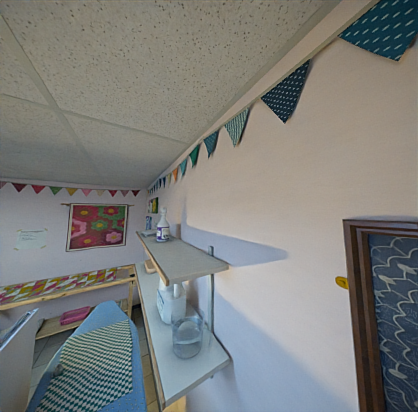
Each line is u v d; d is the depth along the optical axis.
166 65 0.357
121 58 0.340
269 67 0.359
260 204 0.368
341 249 0.228
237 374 0.403
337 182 0.237
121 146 0.806
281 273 0.310
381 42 0.197
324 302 0.243
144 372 1.257
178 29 0.286
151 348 0.442
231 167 0.477
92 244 1.885
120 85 0.414
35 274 1.616
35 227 1.645
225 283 0.471
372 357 0.184
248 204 0.403
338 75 0.243
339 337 0.224
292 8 0.256
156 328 0.518
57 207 1.752
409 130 0.179
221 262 0.460
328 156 0.249
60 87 0.421
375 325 0.186
